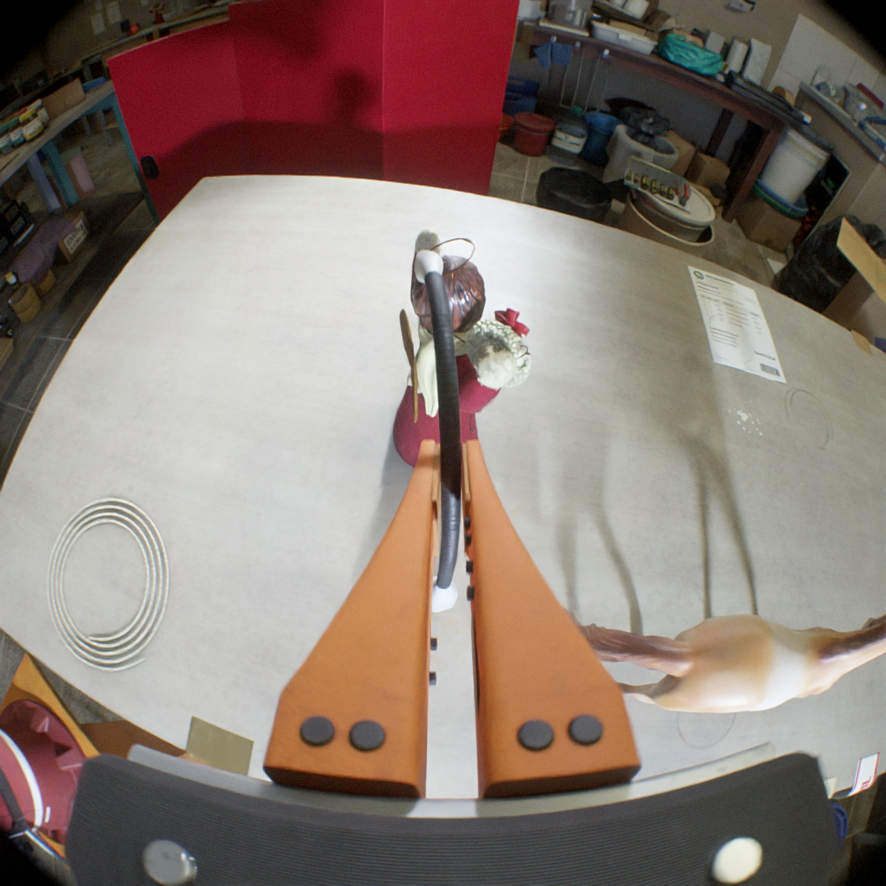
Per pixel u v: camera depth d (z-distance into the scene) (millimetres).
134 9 1402
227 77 774
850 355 445
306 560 292
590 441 348
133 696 233
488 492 98
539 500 324
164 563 279
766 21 1150
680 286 444
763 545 319
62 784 260
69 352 351
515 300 406
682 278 451
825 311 1154
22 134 664
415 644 62
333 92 710
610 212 1799
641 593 298
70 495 290
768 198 1651
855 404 406
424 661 63
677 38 1244
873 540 328
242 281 397
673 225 1316
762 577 307
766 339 426
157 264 407
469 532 97
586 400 364
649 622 289
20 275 1062
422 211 458
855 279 968
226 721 238
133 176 1832
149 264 407
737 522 327
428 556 82
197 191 471
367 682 55
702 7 1268
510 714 51
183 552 285
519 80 2068
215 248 419
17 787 190
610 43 1281
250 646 263
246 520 300
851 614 293
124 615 258
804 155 1368
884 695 252
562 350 385
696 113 1944
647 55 1277
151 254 415
